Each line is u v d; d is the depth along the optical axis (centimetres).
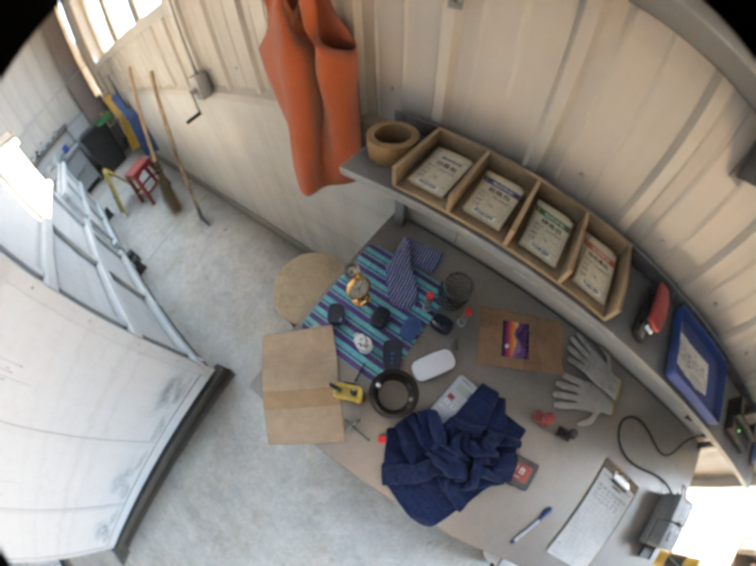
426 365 71.1
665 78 15.6
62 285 51.5
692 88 12.6
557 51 25.7
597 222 43.0
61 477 52.6
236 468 141.4
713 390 33.4
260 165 120.3
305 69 42.9
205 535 122.8
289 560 121.2
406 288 79.5
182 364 117.3
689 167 23.0
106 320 68.2
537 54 28.5
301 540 126.8
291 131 57.7
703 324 36.2
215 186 196.6
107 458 83.9
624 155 32.5
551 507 57.7
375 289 80.4
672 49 10.3
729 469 44.4
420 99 51.4
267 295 180.0
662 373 36.6
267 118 84.5
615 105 26.6
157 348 97.7
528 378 71.0
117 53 76.1
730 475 44.3
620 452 61.0
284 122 82.0
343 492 138.4
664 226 35.2
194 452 143.4
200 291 182.6
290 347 74.6
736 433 25.4
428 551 124.3
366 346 72.2
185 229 204.6
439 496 60.6
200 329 172.4
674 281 40.6
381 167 52.5
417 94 50.6
